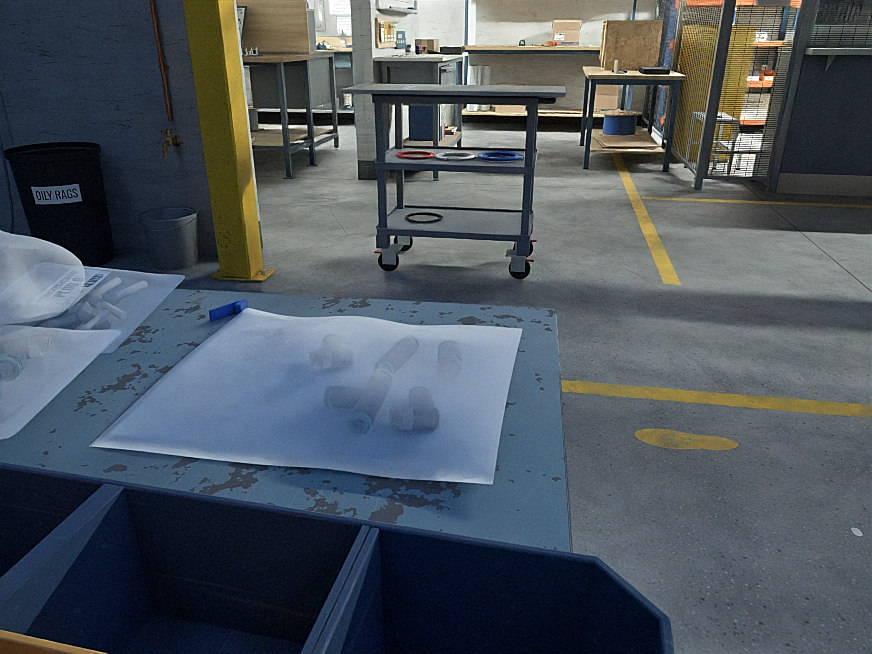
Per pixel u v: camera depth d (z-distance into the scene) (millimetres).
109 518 208
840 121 4458
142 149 3234
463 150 3210
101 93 3156
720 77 4486
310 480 314
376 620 202
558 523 286
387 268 3147
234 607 226
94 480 217
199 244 3389
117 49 3057
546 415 367
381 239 3057
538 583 191
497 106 7614
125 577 219
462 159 2948
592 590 187
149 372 413
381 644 211
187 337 461
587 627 193
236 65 2745
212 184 2867
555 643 199
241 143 2837
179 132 3166
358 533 199
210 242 3374
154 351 441
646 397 2068
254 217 3014
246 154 2891
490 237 2963
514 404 378
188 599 229
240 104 2803
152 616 236
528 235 2935
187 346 448
